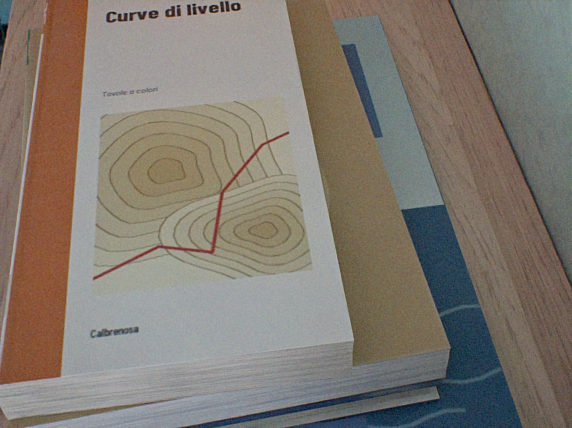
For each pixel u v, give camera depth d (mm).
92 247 345
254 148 383
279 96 407
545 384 378
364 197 390
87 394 313
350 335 314
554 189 432
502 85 496
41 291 330
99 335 316
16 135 497
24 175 374
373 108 480
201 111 401
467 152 480
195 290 329
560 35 408
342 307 322
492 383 359
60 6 461
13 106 514
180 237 348
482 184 462
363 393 342
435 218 423
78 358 309
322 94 440
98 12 457
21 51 551
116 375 308
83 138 389
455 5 575
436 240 413
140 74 420
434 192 435
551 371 383
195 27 446
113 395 315
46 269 338
